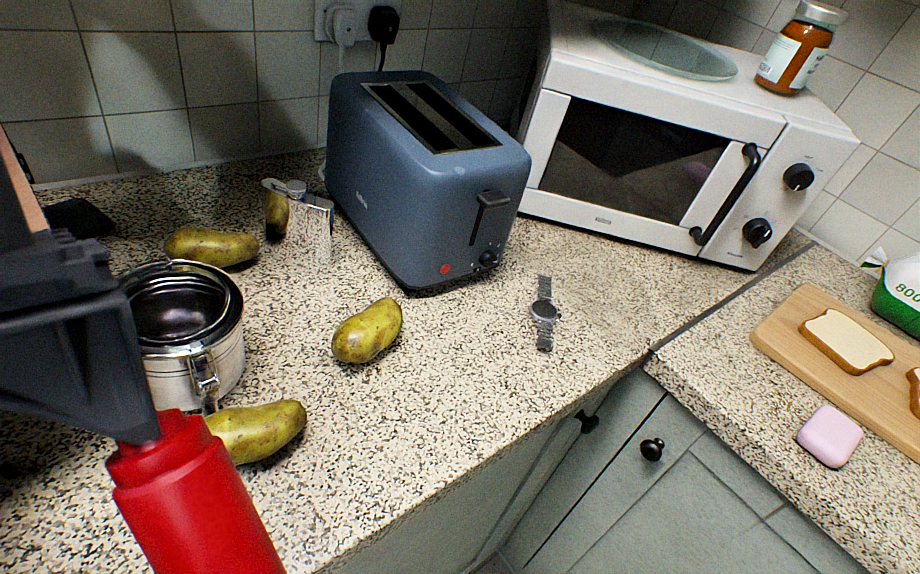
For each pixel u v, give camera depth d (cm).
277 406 48.5
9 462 44.4
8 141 42.6
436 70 95.9
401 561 73.4
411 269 64.8
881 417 69.9
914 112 90.5
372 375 58.7
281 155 86.0
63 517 42.3
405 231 62.5
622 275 83.3
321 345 60.1
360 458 51.4
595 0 110.3
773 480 64.6
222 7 67.6
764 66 80.5
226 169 80.0
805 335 78.6
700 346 75.1
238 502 28.4
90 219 64.7
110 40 62.6
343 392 56.3
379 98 65.8
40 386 22.3
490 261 69.9
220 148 79.7
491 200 59.5
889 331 89.0
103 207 68.2
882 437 69.6
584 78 71.6
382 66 85.0
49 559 40.2
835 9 76.1
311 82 82.0
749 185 79.7
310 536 45.2
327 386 56.4
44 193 67.7
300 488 48.0
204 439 27.7
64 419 23.0
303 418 49.5
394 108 70.2
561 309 74.0
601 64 73.3
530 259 80.8
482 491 76.8
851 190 100.3
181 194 73.5
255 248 64.7
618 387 81.8
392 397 57.3
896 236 97.5
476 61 100.6
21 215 21.6
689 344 74.9
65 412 23.2
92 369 23.4
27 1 56.4
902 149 93.1
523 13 100.1
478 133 66.4
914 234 95.5
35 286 21.3
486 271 76.3
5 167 21.2
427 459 52.9
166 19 64.7
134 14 62.4
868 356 76.8
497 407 59.4
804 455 64.7
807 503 62.3
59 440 46.4
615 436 85.6
